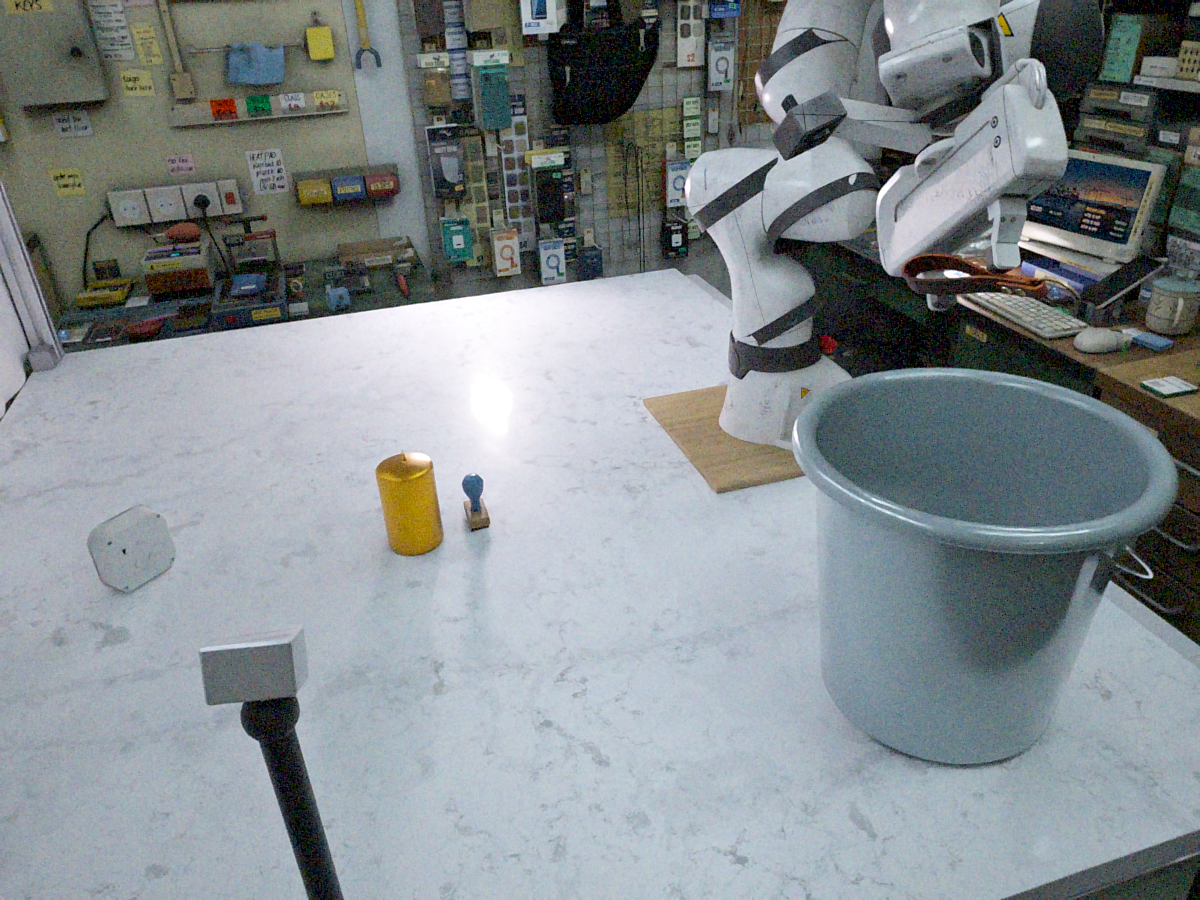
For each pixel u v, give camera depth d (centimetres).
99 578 103.0
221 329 202.6
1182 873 158.0
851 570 72.2
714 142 272.1
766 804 74.5
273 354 167.6
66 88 211.2
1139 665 86.7
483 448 131.4
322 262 247.7
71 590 105.1
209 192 233.1
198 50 217.3
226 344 173.3
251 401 149.5
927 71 65.1
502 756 80.2
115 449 136.4
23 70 207.1
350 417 142.5
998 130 62.3
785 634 92.8
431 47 234.8
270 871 71.0
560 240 260.6
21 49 205.3
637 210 274.2
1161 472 66.5
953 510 88.6
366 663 91.8
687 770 77.9
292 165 239.6
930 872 68.4
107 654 94.8
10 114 215.8
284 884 69.9
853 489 66.4
